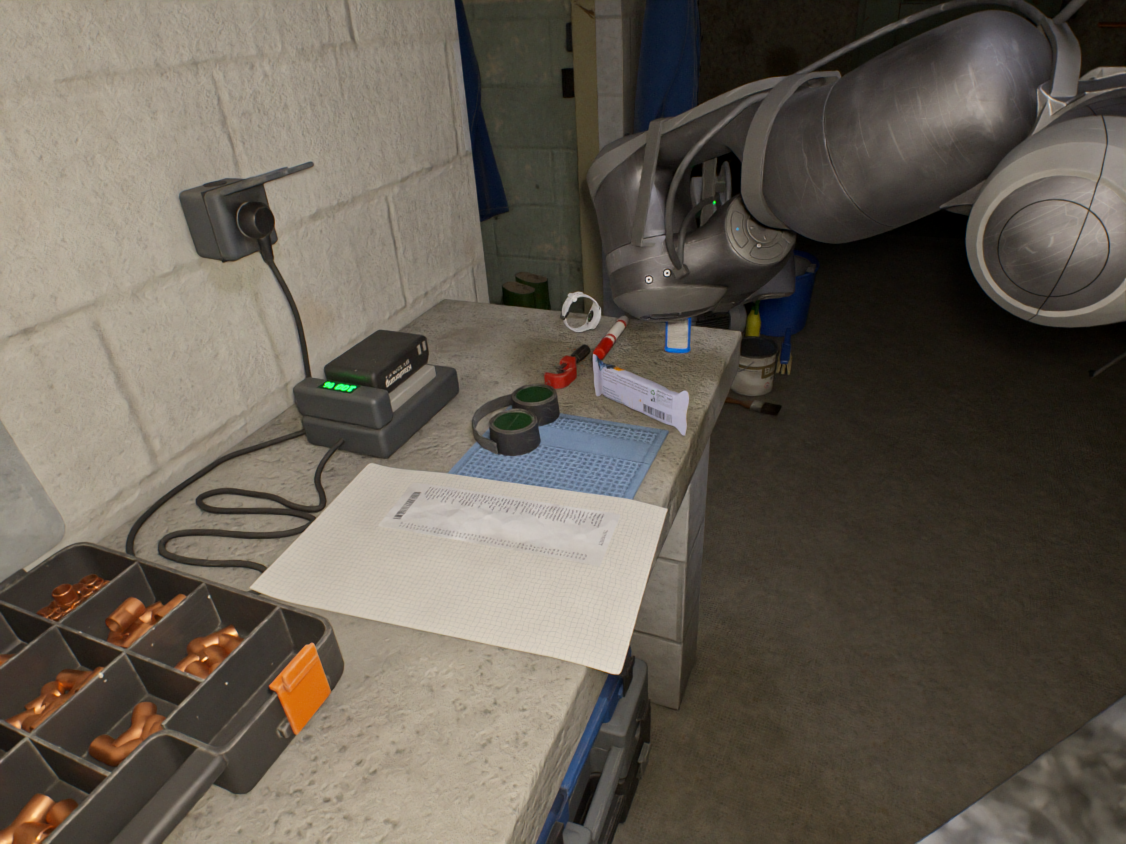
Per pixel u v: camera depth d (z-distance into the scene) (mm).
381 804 477
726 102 553
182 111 754
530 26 2245
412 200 1165
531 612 618
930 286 3311
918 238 3936
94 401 715
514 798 477
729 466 2137
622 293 679
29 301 642
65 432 692
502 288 2534
